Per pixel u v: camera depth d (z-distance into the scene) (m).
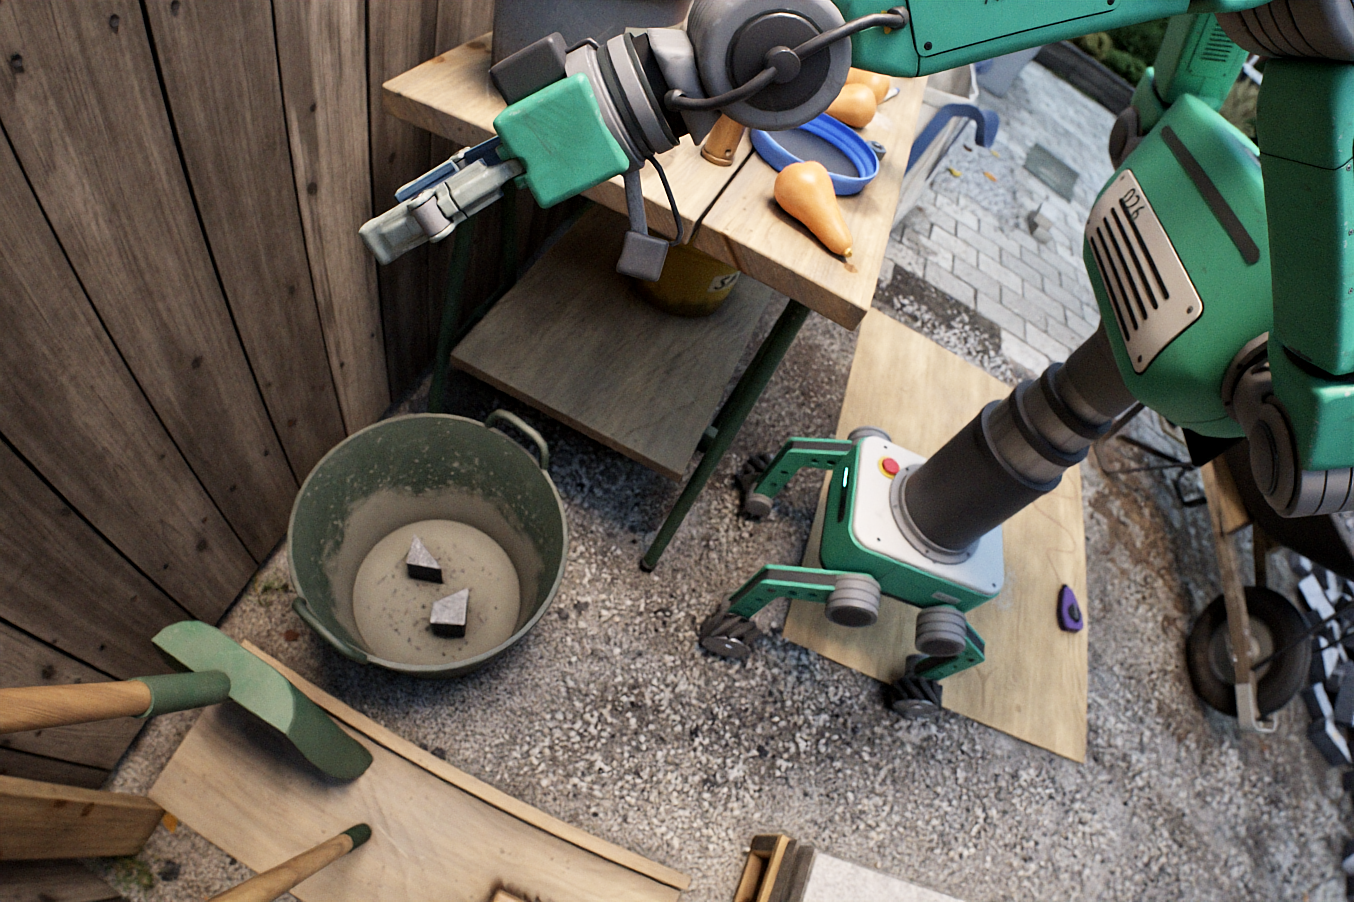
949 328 2.116
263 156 0.593
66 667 0.601
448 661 1.078
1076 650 1.522
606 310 1.231
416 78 0.652
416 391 1.354
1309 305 0.324
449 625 1.048
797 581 1.052
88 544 0.582
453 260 0.968
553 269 1.249
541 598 0.966
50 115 0.344
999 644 1.456
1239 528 1.495
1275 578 2.054
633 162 0.296
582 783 1.036
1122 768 1.376
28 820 0.484
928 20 0.247
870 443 1.103
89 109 0.373
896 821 1.153
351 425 1.128
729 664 1.244
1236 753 1.511
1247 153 0.479
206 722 0.872
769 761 1.159
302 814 0.855
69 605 0.580
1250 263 0.438
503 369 1.084
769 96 0.264
